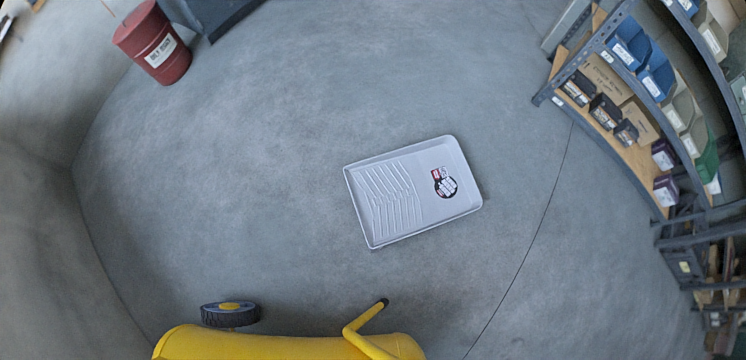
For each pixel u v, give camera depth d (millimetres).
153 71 816
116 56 883
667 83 398
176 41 825
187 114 920
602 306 737
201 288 748
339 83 951
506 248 806
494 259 797
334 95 936
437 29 1045
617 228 823
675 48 384
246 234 803
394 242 809
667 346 610
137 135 898
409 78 962
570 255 797
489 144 899
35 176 448
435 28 1047
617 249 799
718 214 491
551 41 969
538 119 938
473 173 870
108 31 706
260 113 916
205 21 839
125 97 964
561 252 801
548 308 748
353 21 1047
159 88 965
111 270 728
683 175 685
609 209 845
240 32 1041
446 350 720
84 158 867
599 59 682
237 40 1026
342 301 760
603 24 440
